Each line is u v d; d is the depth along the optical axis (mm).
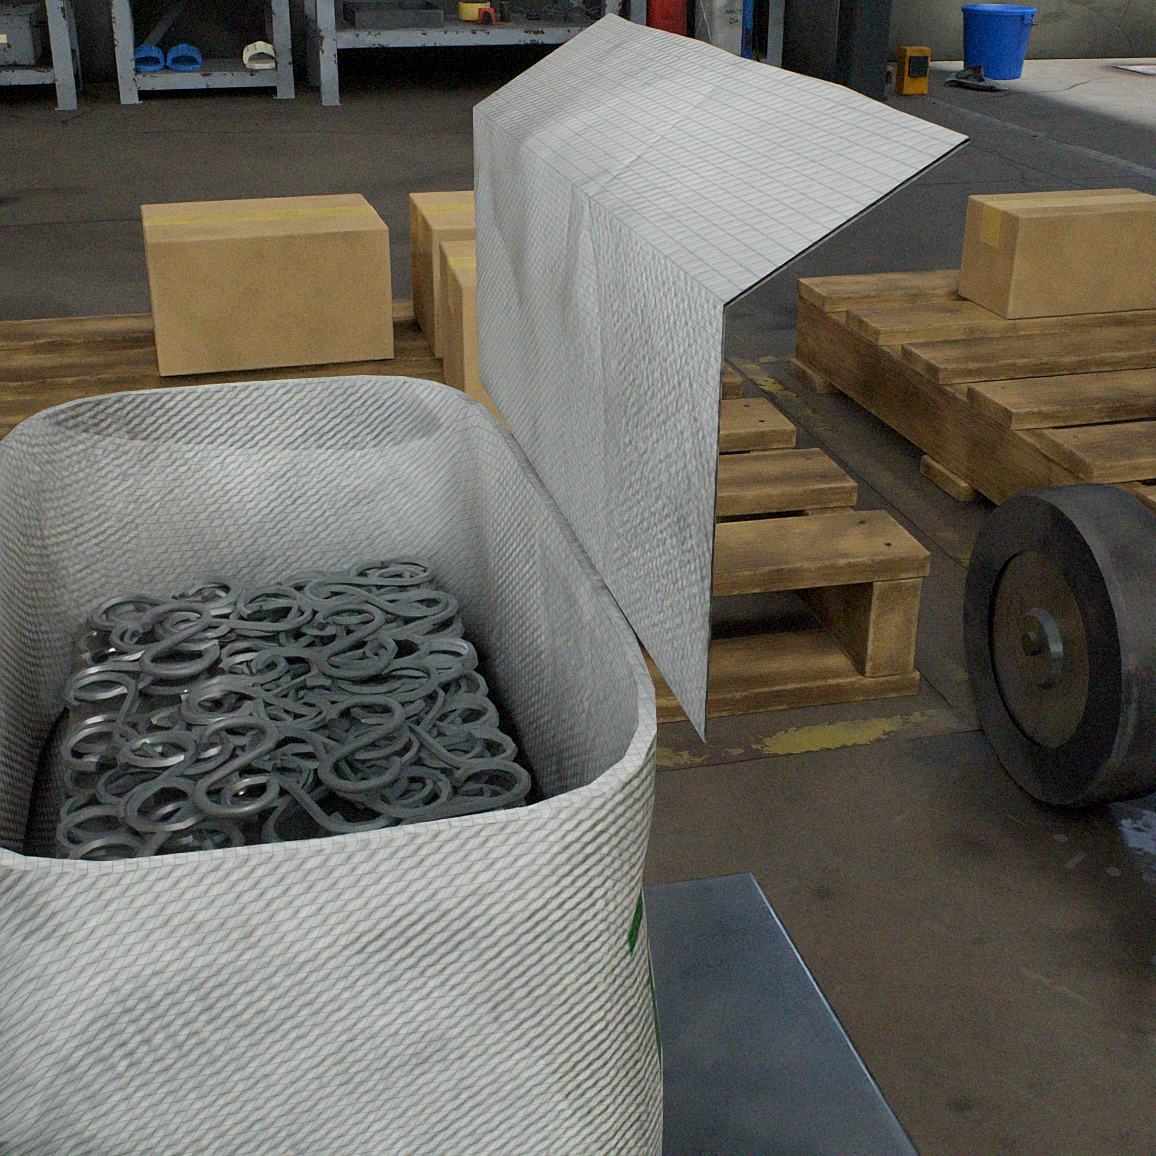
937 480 1796
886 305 2075
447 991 365
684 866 1120
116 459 632
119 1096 353
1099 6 5649
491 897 359
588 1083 393
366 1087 369
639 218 404
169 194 3314
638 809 378
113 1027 346
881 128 363
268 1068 359
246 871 339
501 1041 378
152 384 1733
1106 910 1074
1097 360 1819
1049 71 5361
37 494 602
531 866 358
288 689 562
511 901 360
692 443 367
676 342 371
